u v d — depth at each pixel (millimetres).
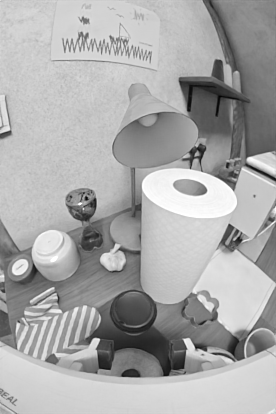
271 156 293
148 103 178
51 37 161
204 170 764
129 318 172
